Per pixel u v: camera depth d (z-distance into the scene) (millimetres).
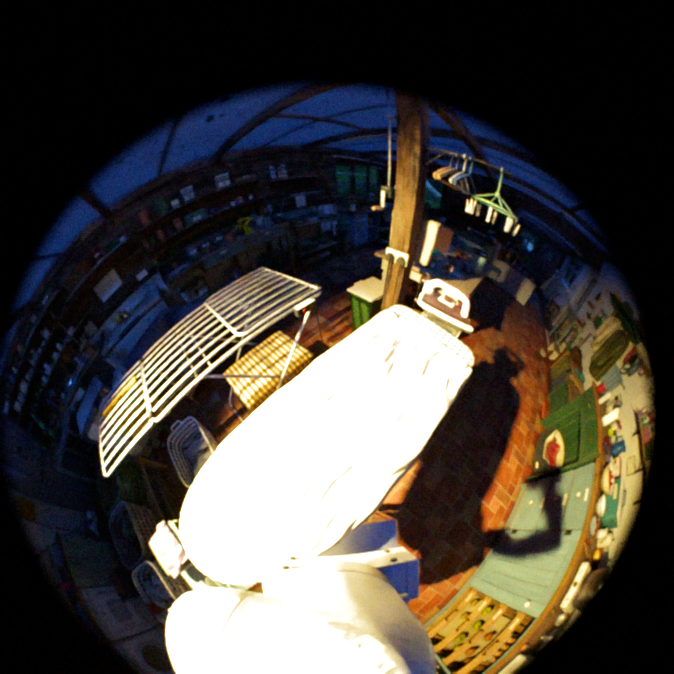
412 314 645
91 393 731
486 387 1485
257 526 380
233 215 1474
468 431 1327
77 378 919
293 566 126
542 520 537
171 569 415
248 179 1043
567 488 457
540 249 1668
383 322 623
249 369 1213
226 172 857
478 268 1083
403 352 562
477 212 367
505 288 2346
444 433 1343
